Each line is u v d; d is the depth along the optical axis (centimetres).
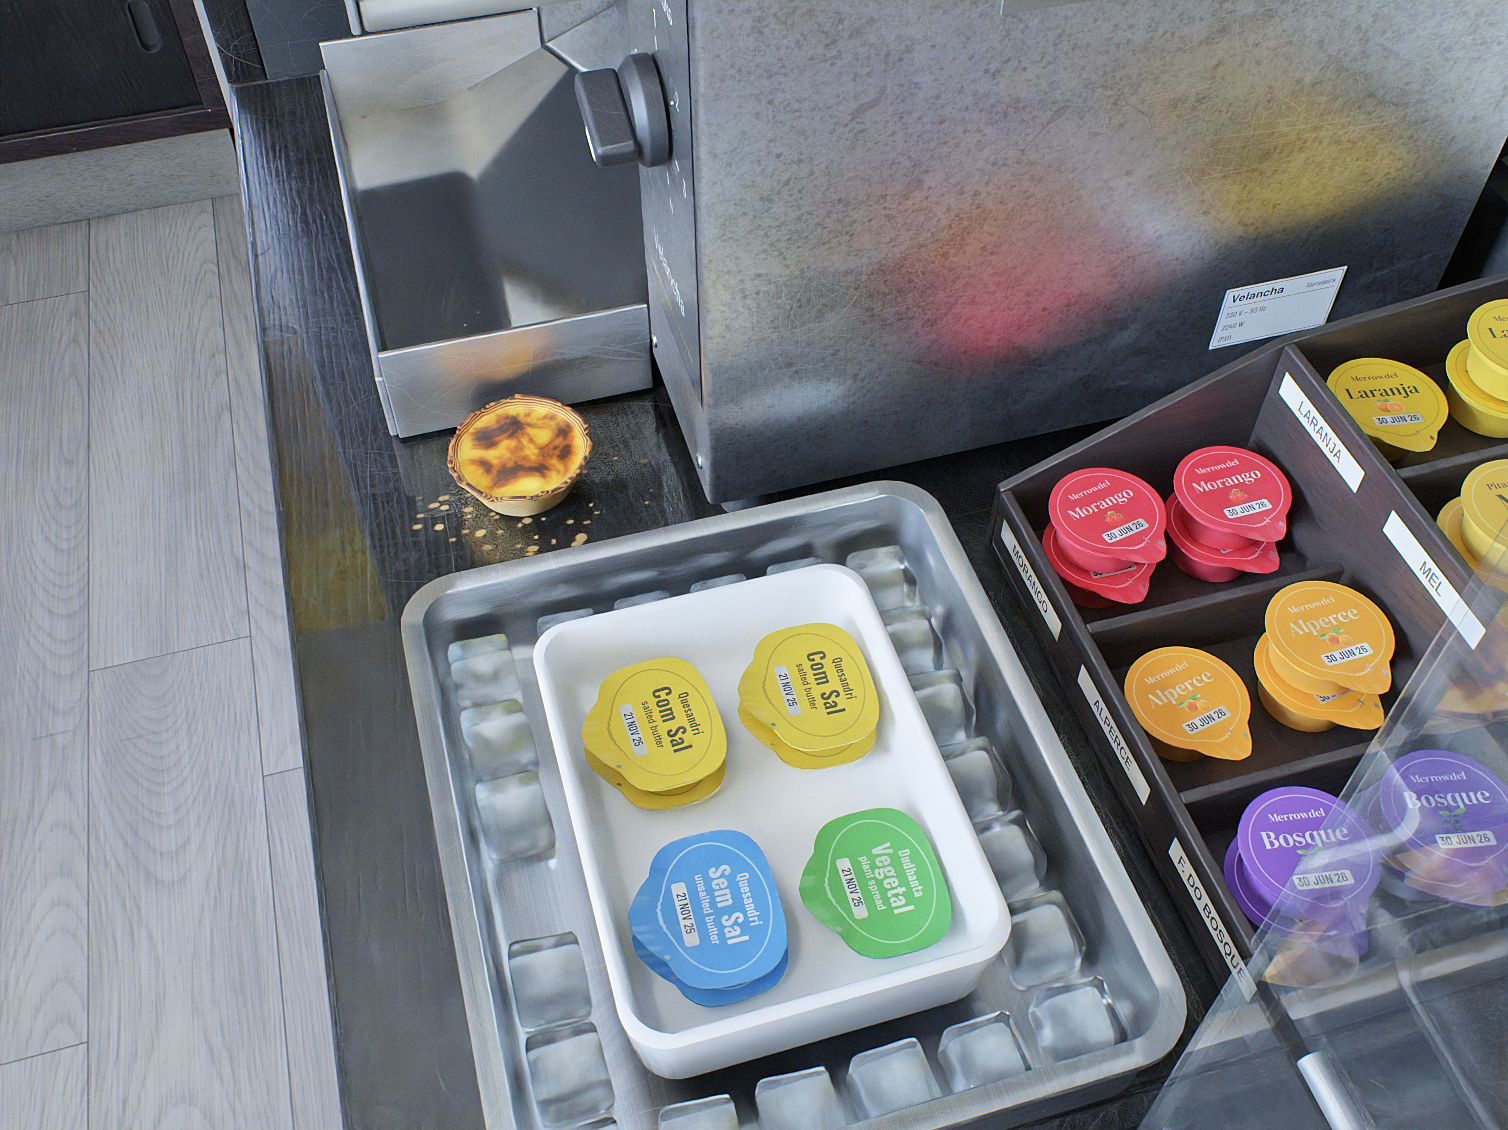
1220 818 56.4
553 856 57.1
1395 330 63.7
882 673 56.7
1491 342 60.8
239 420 200.4
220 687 171.8
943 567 60.9
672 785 53.7
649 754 54.6
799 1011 47.1
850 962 52.2
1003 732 58.0
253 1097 140.9
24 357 208.8
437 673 60.8
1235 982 52.3
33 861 157.3
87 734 167.7
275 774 164.2
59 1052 143.8
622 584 62.2
